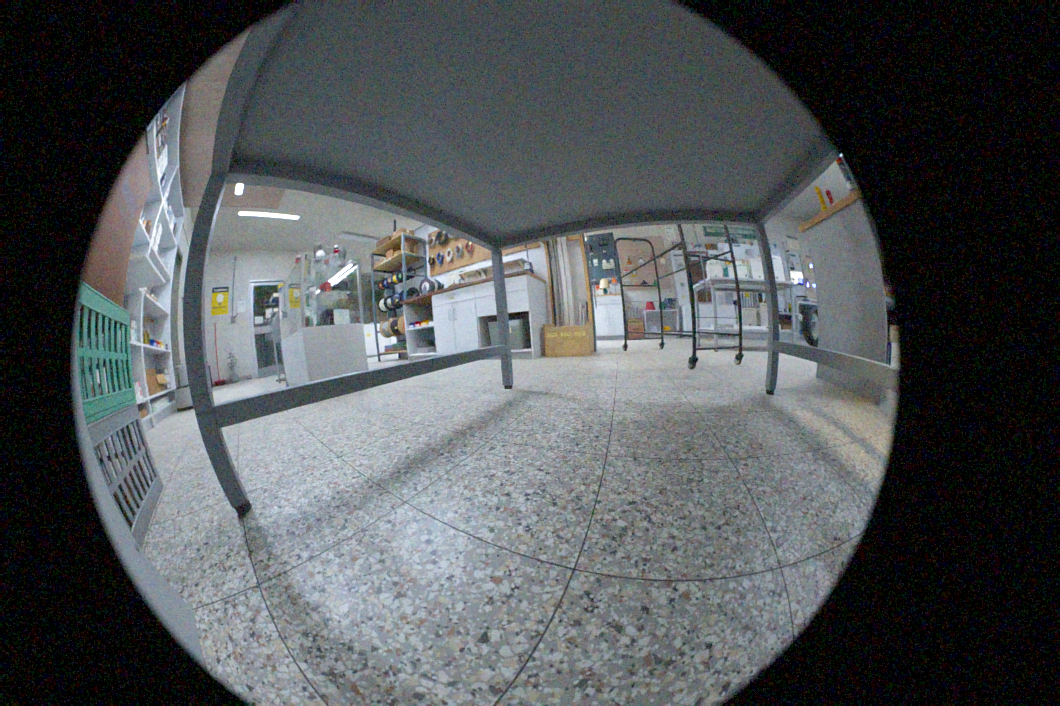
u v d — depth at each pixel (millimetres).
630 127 261
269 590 112
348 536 259
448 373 1814
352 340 1462
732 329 1454
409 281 3794
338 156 315
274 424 749
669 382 900
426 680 67
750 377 698
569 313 2430
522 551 242
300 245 3810
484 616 149
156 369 667
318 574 173
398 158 387
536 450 521
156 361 667
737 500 184
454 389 1244
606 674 53
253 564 138
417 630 127
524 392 1056
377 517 313
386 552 239
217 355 2611
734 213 421
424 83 184
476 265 3036
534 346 2211
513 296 2177
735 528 142
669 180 412
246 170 188
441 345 2774
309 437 639
